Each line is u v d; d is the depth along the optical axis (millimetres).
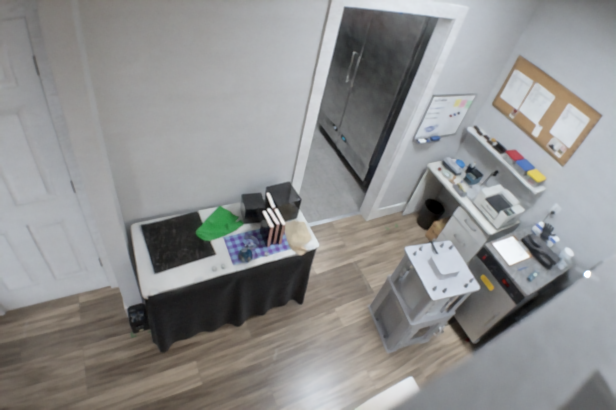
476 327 2838
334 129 4444
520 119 3007
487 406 442
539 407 453
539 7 2639
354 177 4322
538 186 2898
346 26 3785
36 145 1695
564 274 2879
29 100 1523
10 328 2283
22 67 1411
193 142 2148
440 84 2825
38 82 1492
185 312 2269
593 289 640
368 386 2629
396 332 2719
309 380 2570
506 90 3071
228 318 2631
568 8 2435
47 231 2078
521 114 2988
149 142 2006
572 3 2397
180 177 2290
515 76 2964
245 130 2266
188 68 1809
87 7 1388
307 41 2018
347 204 3961
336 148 4659
